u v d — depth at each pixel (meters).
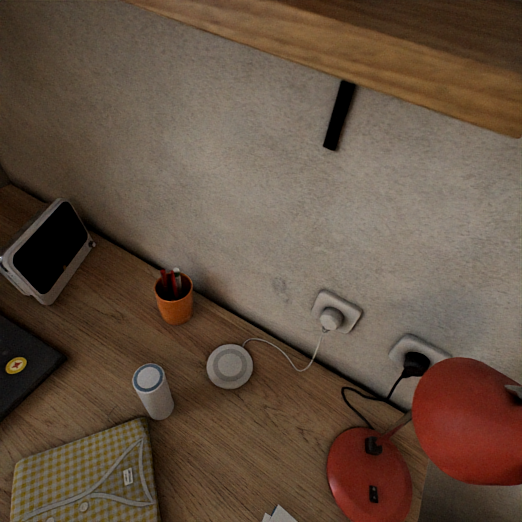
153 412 0.561
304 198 0.464
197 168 0.536
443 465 0.337
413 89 0.143
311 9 0.148
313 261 0.539
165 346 0.697
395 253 0.445
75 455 0.525
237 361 0.685
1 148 0.867
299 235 0.516
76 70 0.532
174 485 0.542
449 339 0.497
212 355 0.686
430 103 0.143
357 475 0.565
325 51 0.151
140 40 0.433
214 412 0.624
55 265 0.714
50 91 0.602
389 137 0.352
